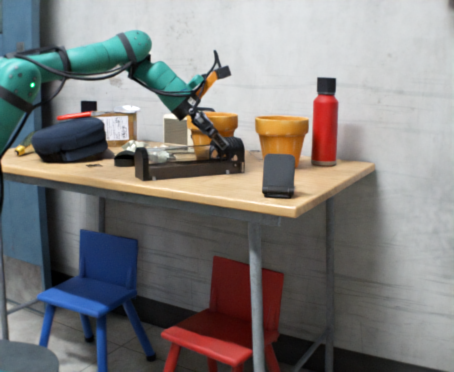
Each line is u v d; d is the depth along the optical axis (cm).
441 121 142.0
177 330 146.0
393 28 143.8
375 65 148.5
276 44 162.5
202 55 176.2
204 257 190.4
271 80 165.5
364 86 151.3
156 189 117.3
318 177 130.2
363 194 157.3
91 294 168.2
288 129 134.0
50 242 231.1
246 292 151.8
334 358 171.5
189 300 197.5
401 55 144.2
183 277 196.9
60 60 113.9
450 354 151.4
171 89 126.4
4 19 194.1
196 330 146.2
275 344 182.0
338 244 164.1
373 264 159.5
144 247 203.7
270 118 146.4
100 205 199.4
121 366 177.9
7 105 102.4
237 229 181.5
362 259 161.0
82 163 145.8
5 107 102.3
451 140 141.5
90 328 191.5
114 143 176.3
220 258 156.9
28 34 188.5
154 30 183.9
